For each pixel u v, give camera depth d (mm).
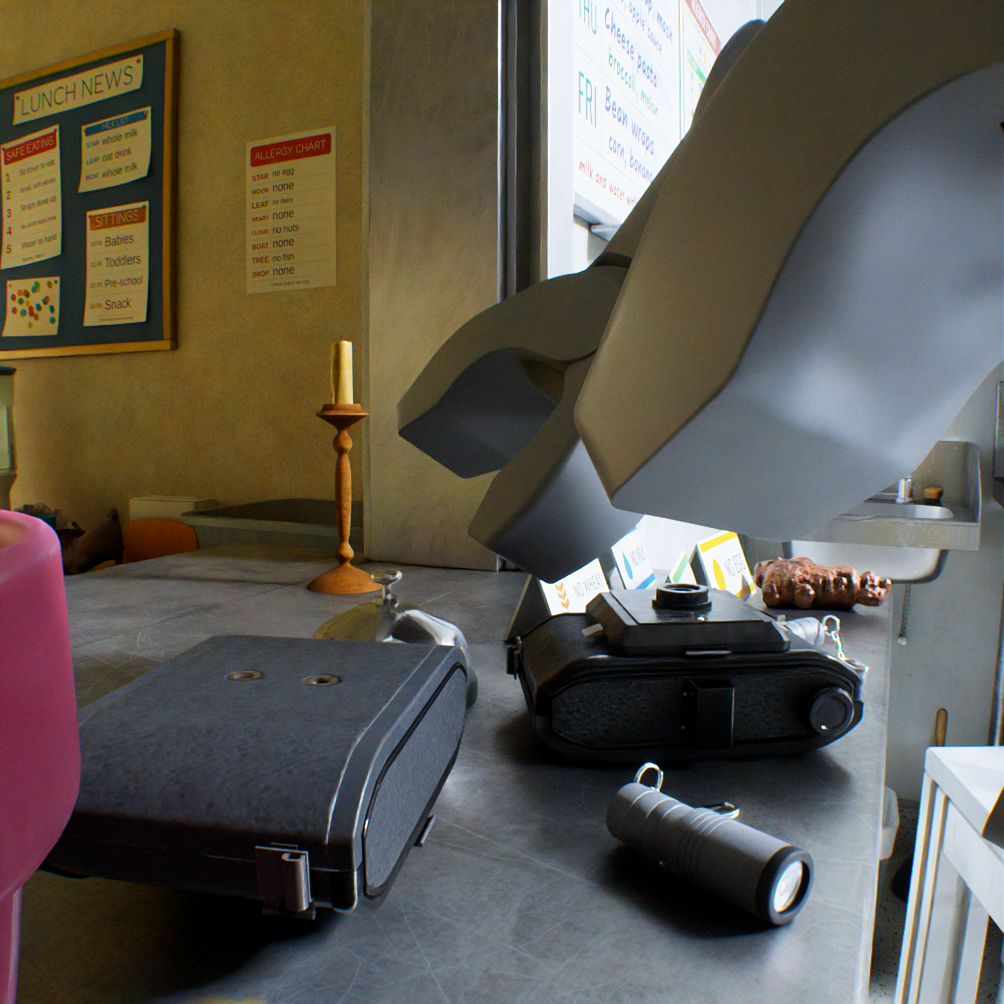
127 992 205
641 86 1079
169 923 237
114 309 1848
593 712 355
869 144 92
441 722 280
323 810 195
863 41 93
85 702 420
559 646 388
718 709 347
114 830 199
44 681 99
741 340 104
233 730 219
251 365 1732
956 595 1908
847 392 125
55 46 1875
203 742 213
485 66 731
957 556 1900
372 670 272
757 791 330
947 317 131
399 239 779
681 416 112
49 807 98
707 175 108
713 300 107
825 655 362
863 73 92
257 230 1695
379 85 771
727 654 357
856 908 246
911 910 557
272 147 1663
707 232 108
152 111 1760
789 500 148
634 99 1053
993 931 1695
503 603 653
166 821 197
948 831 511
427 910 250
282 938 233
